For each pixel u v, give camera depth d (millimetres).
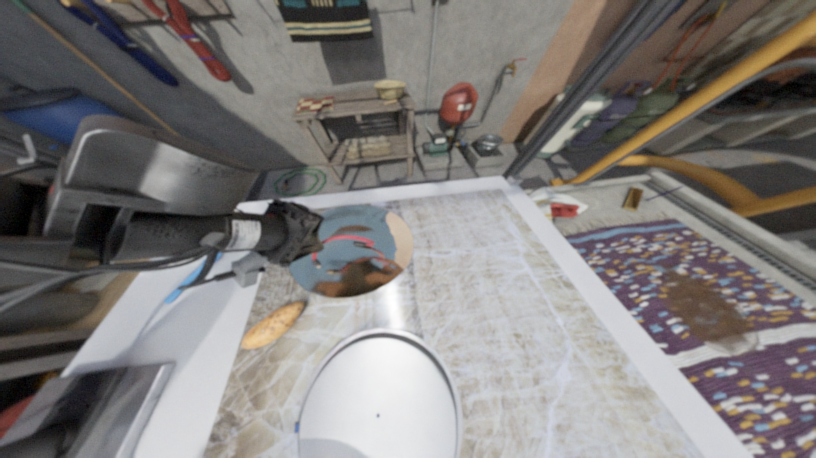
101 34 864
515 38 1094
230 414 248
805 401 376
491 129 1728
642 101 1479
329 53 1043
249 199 1587
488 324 298
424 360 256
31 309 710
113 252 107
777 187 1376
